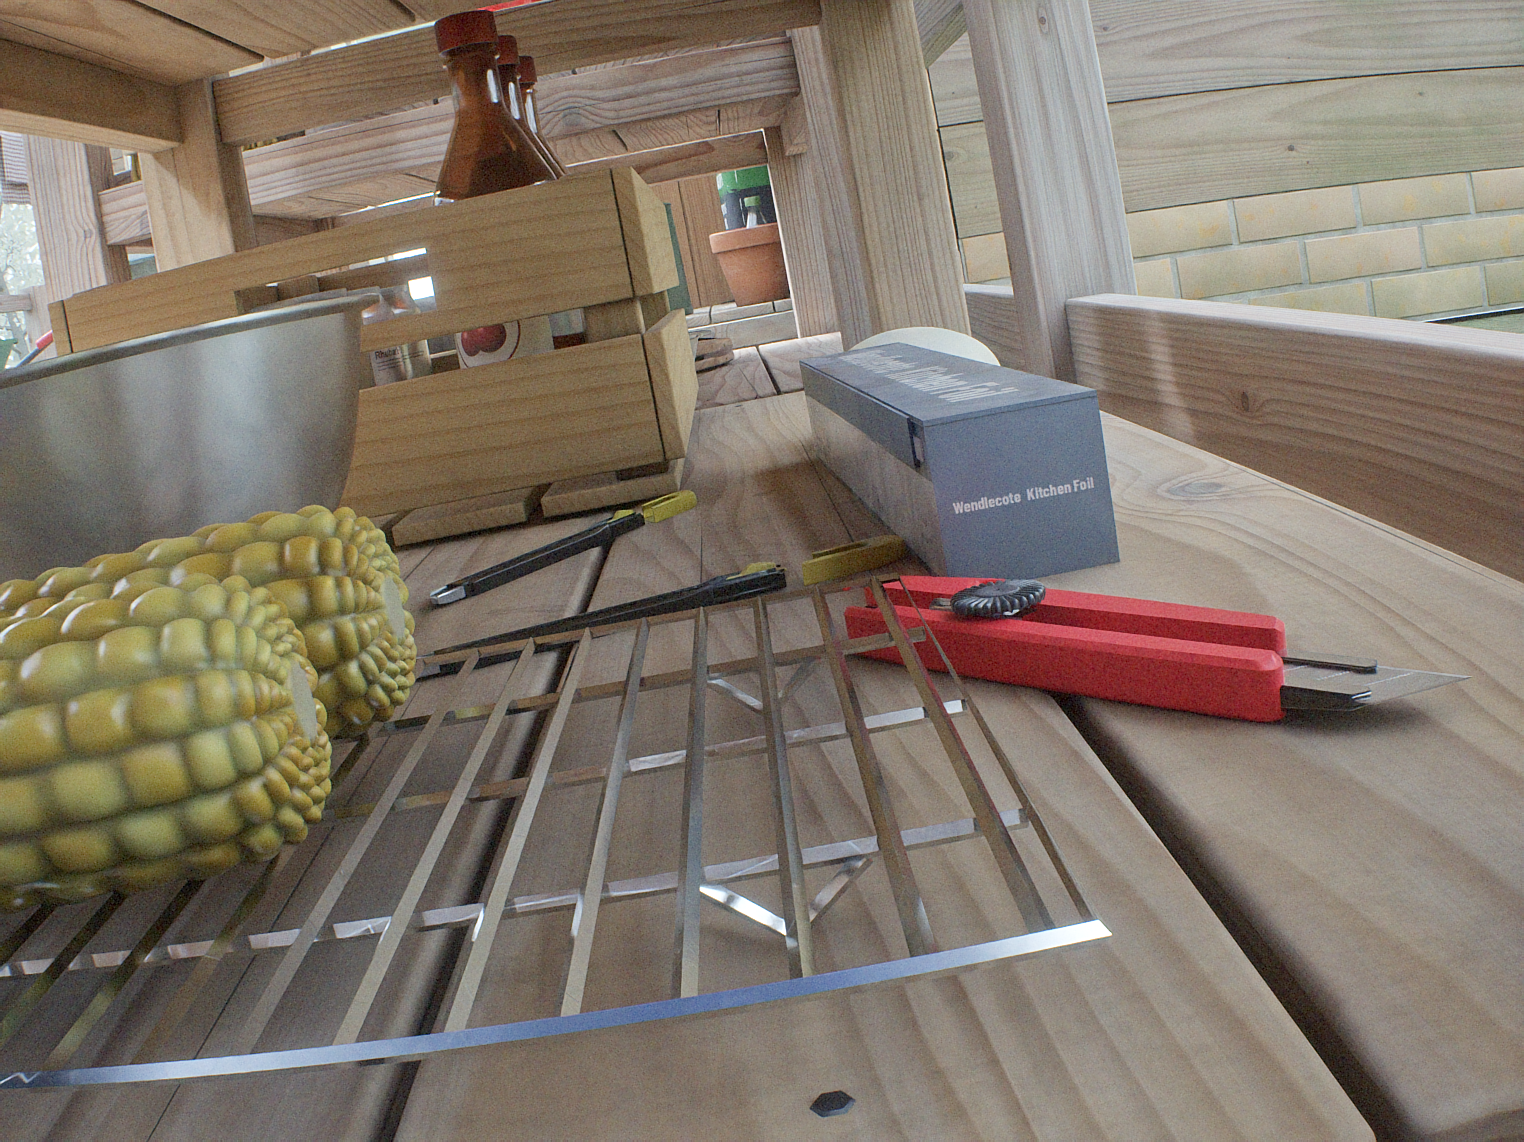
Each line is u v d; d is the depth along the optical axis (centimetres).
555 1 99.8
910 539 44.4
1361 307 226.3
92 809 19.9
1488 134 220.7
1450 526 56.0
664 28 100.6
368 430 62.9
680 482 66.7
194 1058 19.8
